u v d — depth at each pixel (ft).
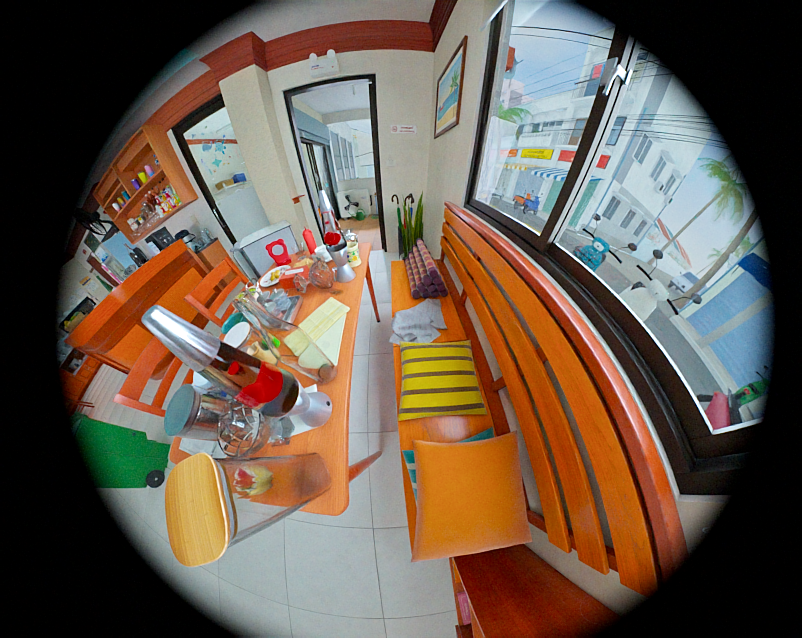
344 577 1.034
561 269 1.164
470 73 1.050
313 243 2.435
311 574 0.953
